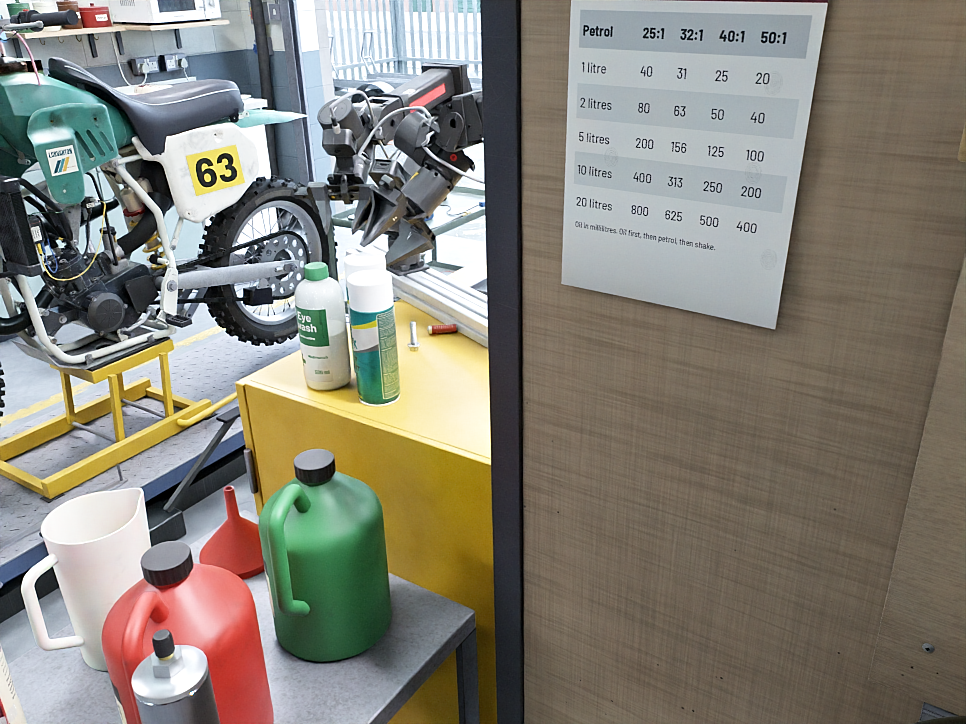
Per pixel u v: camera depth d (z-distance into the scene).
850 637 0.821
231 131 2.883
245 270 3.061
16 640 2.304
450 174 1.252
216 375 3.289
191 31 5.228
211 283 2.948
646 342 0.823
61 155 2.352
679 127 0.719
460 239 5.485
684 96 0.707
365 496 1.032
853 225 0.679
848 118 0.652
